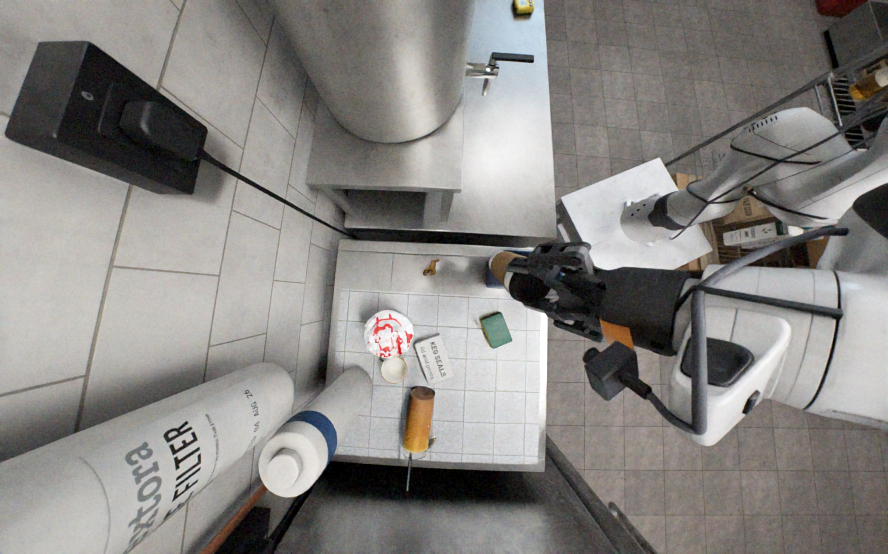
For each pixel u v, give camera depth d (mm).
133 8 174
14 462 100
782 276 110
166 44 199
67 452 110
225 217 276
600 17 1767
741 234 915
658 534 1269
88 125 135
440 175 386
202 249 249
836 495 1292
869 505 1283
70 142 129
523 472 543
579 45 1727
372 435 504
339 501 440
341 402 359
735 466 1318
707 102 1663
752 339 103
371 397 515
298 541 360
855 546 1253
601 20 1763
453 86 335
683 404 109
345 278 553
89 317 163
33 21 129
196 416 163
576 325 257
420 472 532
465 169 613
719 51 1731
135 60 178
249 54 290
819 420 1353
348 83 276
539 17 686
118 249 178
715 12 1787
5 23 120
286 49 360
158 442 136
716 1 1803
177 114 185
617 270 183
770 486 1302
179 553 229
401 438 504
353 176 386
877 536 1259
